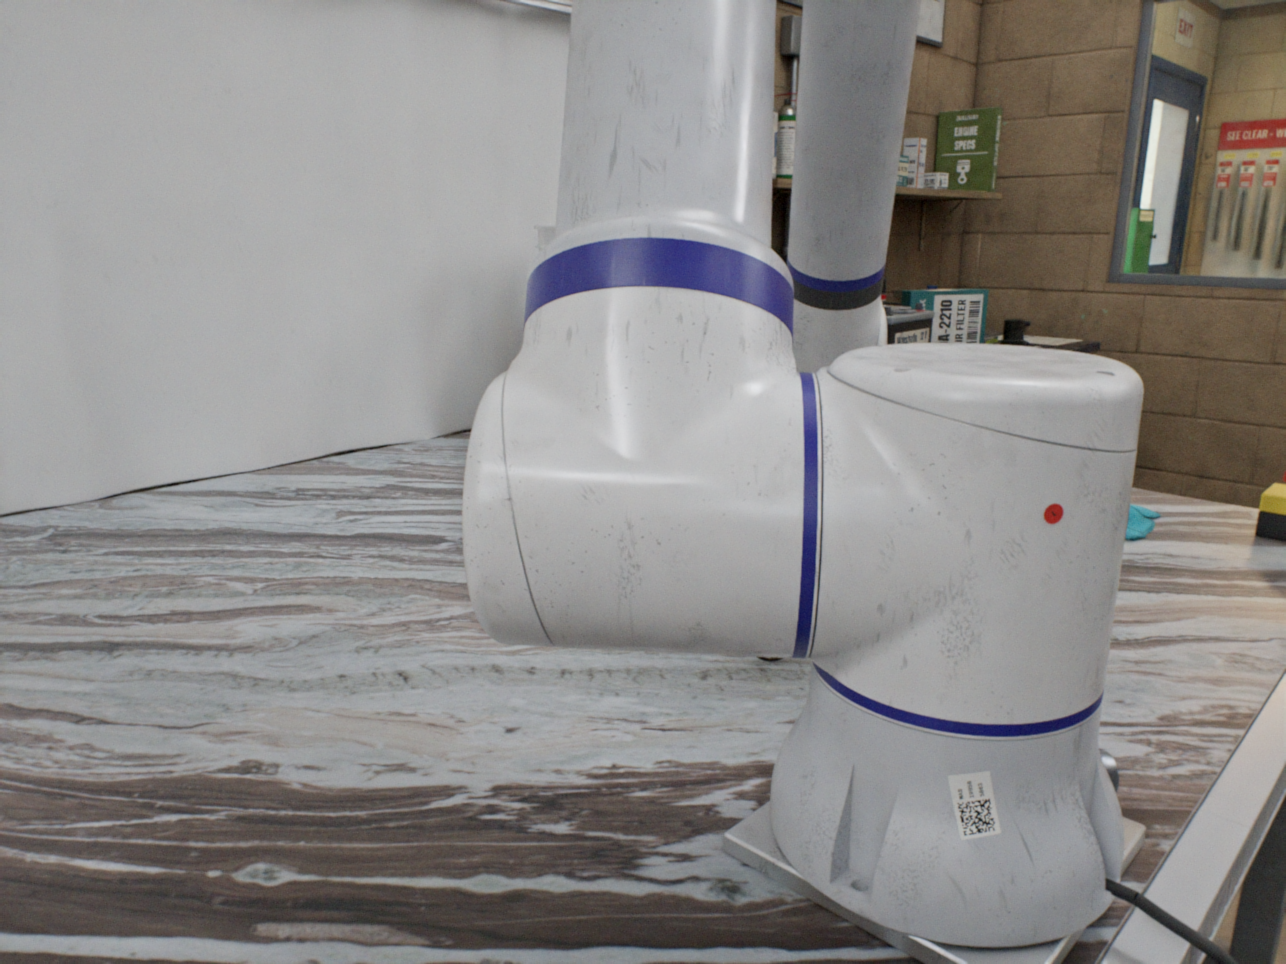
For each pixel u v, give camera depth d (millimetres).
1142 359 3331
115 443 1325
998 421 428
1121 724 718
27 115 1174
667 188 509
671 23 532
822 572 454
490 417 481
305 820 600
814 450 457
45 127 1193
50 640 861
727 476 456
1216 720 724
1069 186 3389
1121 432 444
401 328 1611
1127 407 443
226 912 519
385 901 528
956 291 2817
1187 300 3201
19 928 507
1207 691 770
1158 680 788
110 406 1312
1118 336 3371
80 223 1245
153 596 964
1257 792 637
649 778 647
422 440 1674
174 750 680
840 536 450
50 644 853
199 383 1391
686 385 472
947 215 3368
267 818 602
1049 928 475
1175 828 594
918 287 3511
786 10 2670
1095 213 3347
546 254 520
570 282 499
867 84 802
